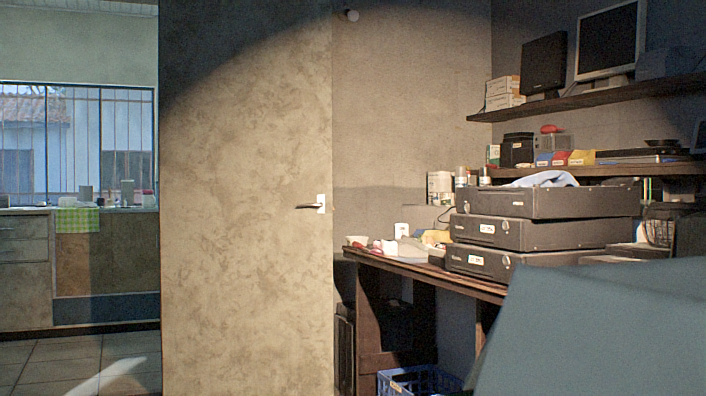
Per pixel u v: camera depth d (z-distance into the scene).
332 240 3.020
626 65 2.526
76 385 3.273
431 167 3.557
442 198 3.122
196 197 2.958
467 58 3.637
